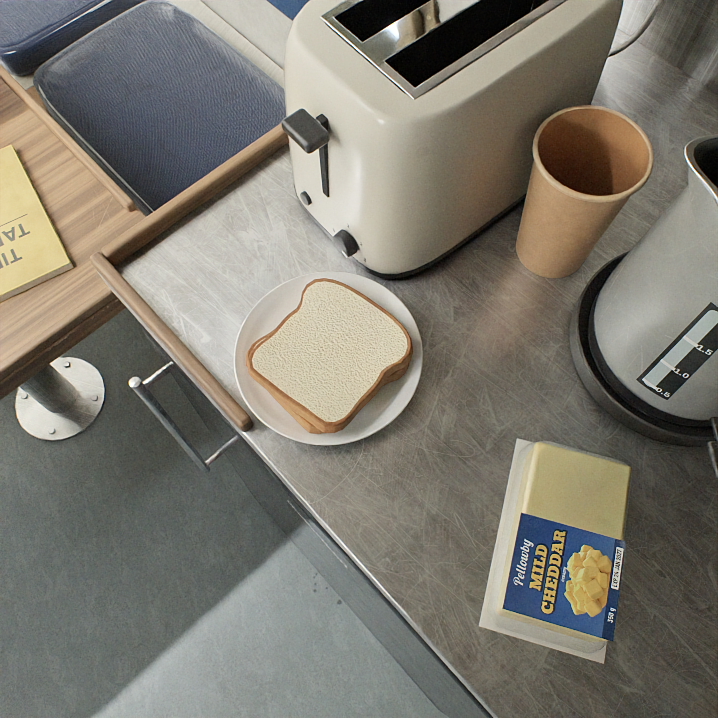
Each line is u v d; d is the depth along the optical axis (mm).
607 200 502
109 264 617
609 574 485
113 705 1308
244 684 1320
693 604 514
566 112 536
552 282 627
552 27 494
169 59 1343
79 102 1301
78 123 1282
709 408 519
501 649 503
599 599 478
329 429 537
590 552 491
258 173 681
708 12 667
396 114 463
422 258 605
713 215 413
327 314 579
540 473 515
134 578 1402
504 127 519
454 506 546
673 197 664
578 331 581
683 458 560
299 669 1330
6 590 1395
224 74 1326
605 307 551
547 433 569
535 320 612
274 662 1335
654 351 501
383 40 489
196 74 1326
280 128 678
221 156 1245
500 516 542
